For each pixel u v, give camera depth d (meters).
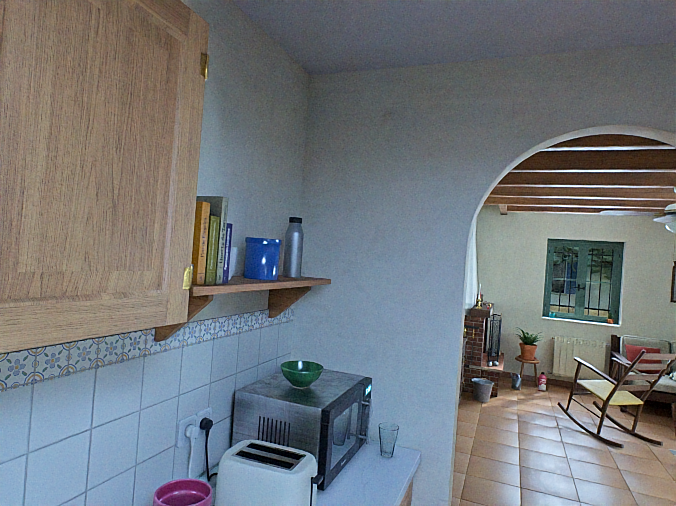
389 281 1.862
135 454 1.196
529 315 6.615
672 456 4.165
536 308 6.583
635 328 6.116
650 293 6.066
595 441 4.397
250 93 1.600
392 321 1.851
